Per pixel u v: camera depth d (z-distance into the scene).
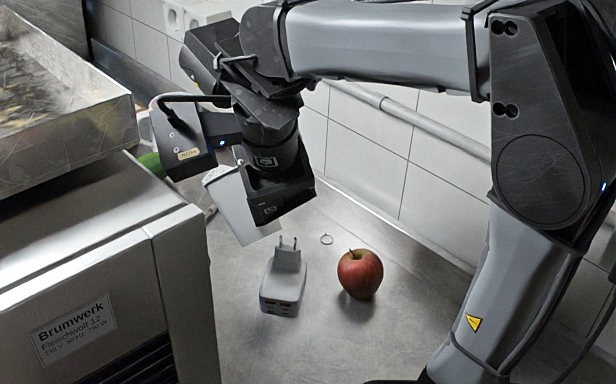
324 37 0.394
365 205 0.809
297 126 0.542
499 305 0.380
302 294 0.736
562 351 0.632
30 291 0.332
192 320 0.451
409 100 0.697
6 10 0.619
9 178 0.387
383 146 0.764
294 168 0.598
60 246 0.367
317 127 0.852
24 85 0.541
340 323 0.709
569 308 0.632
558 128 0.280
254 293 0.745
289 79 0.448
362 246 0.829
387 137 0.752
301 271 0.736
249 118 0.494
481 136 0.637
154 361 0.449
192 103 0.517
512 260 0.355
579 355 0.555
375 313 0.724
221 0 0.905
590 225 0.309
